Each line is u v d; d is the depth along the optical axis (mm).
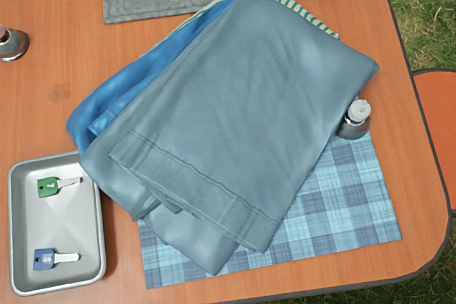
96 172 414
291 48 439
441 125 740
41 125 465
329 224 420
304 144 424
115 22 500
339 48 431
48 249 413
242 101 428
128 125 430
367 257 410
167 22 501
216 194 406
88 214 428
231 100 429
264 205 412
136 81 456
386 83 466
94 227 424
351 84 416
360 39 485
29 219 429
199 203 402
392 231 415
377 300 1076
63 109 471
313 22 476
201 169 411
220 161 415
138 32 498
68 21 506
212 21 473
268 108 431
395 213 422
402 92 462
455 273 1091
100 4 512
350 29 489
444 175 714
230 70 439
